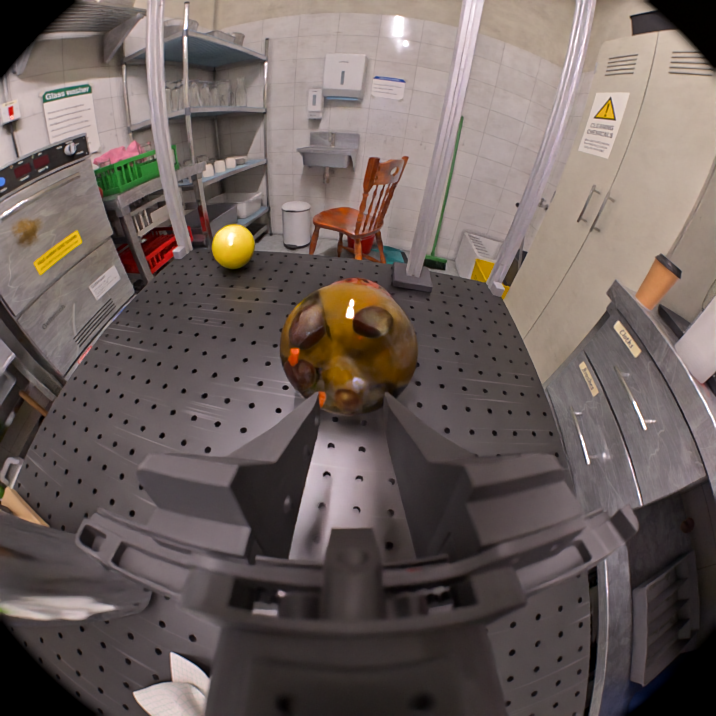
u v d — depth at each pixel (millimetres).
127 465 155
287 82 1245
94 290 633
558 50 697
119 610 59
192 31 447
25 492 92
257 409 215
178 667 59
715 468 133
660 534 301
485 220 1928
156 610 86
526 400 253
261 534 55
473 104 1243
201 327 274
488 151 1491
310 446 103
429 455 72
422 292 369
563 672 60
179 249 371
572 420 562
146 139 927
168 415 195
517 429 227
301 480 91
